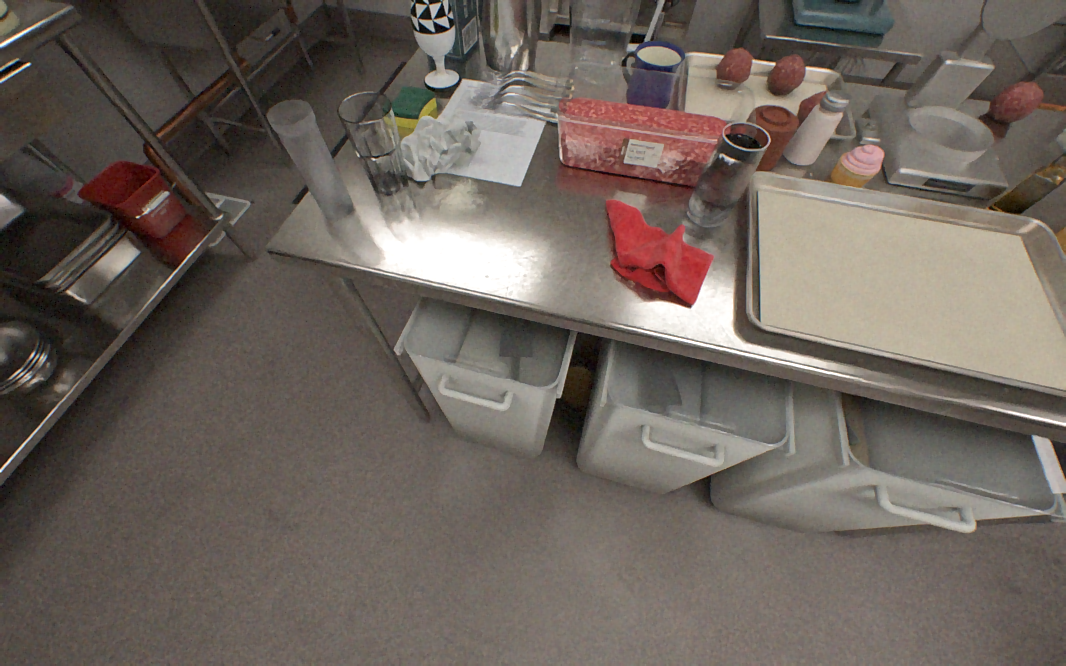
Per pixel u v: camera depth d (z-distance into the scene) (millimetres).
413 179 693
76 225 1462
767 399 792
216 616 1149
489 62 859
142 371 1529
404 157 700
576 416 1441
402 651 1109
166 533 1255
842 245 613
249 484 1327
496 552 1229
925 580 1192
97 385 1501
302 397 1477
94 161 1739
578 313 557
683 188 682
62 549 1233
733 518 1275
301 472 1346
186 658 1102
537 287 579
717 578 1195
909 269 590
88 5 1608
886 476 671
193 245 1508
